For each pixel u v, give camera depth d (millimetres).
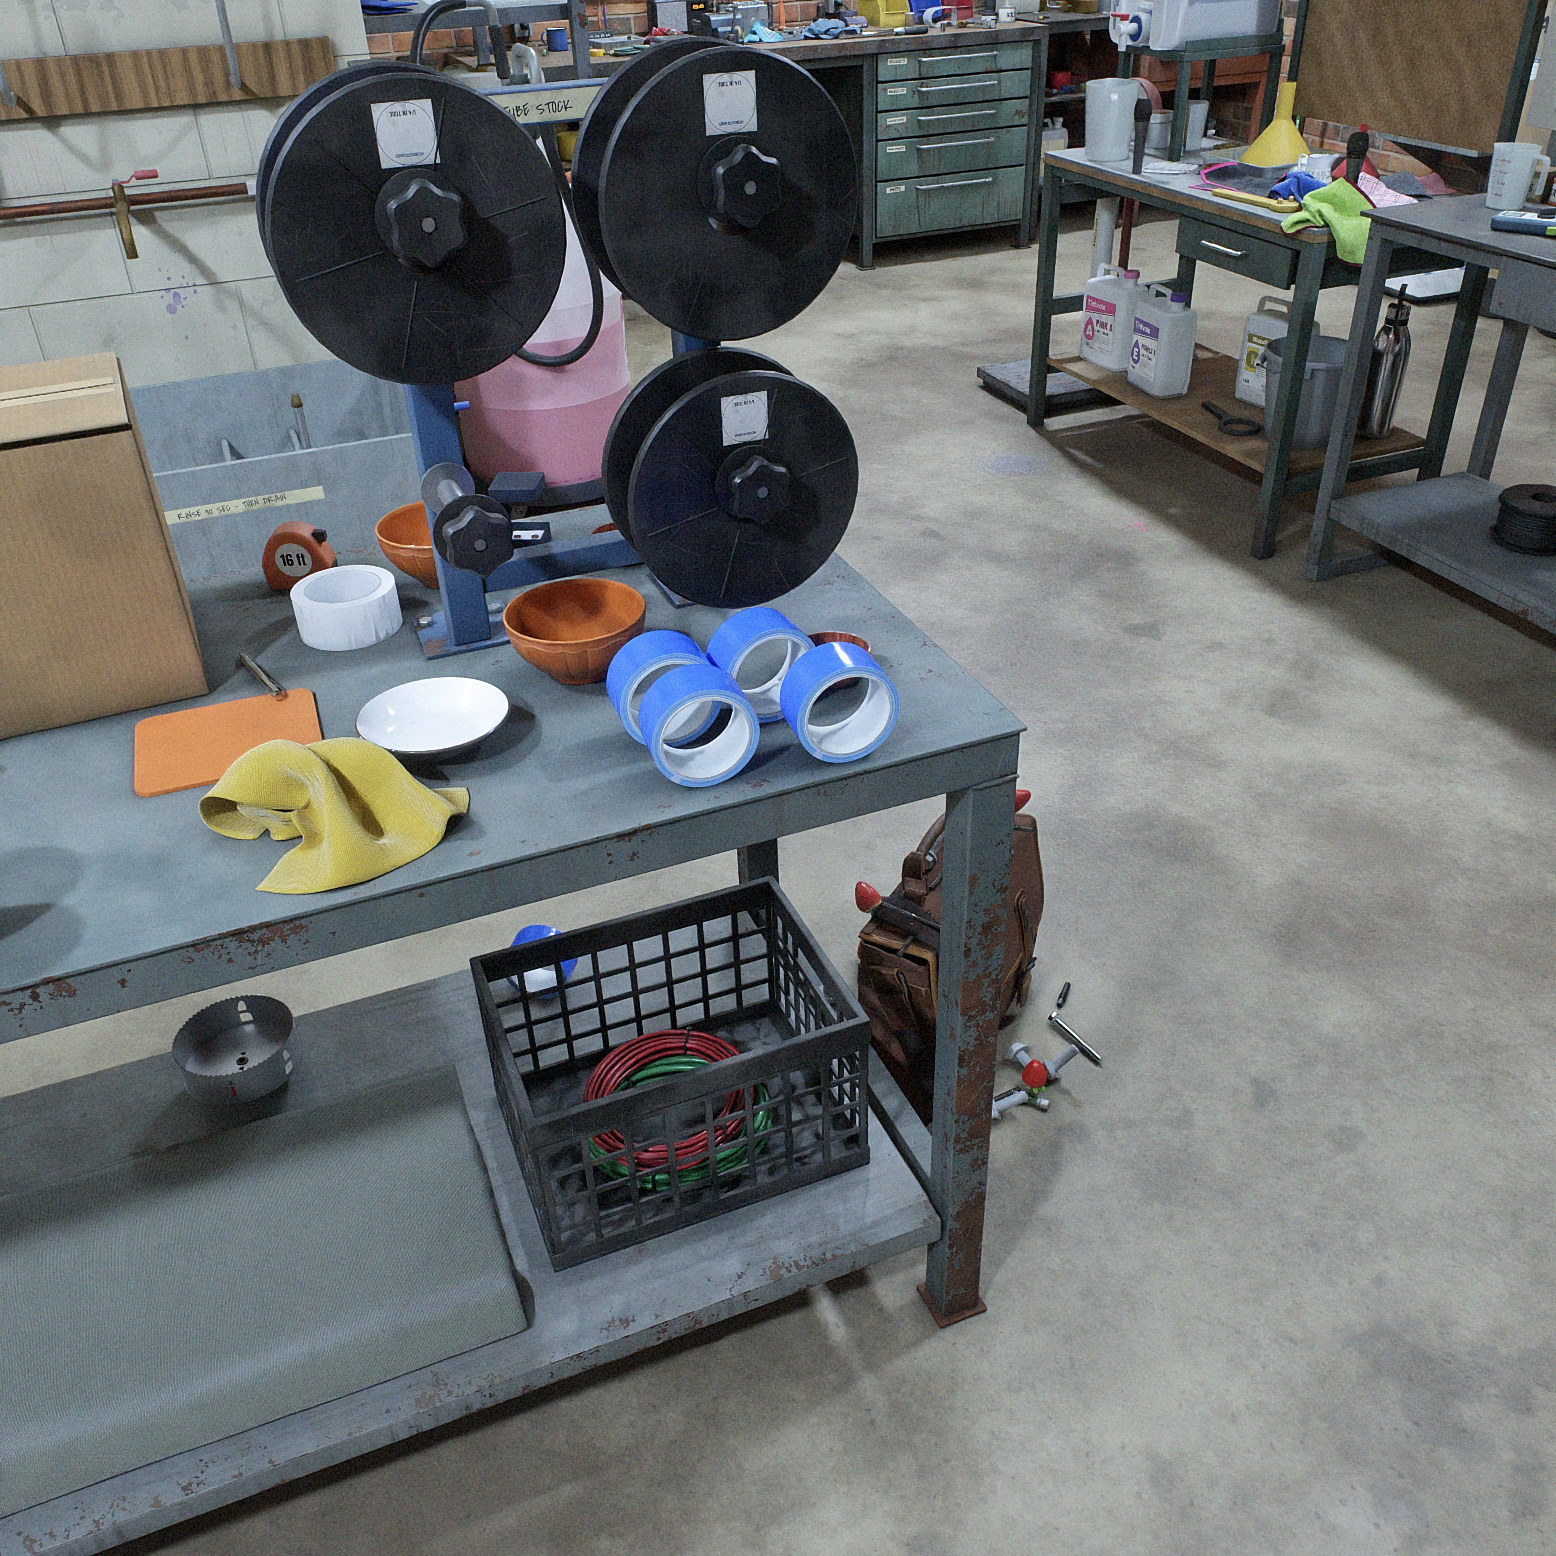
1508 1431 1610
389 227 1109
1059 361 4276
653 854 1205
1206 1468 1585
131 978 1073
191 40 2739
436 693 1334
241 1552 1541
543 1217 1563
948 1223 1652
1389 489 3372
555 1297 1579
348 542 2726
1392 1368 1681
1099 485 4012
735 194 1171
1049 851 2564
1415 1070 2083
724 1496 1576
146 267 2907
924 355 5092
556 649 1318
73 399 1289
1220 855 2538
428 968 2347
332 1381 1479
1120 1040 2155
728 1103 1730
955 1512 1552
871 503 3955
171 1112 1834
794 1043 1565
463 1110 1812
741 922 2123
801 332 5385
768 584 1424
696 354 1365
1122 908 2421
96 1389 1494
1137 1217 1877
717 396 1300
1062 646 3216
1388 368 3534
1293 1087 2063
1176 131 3787
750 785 1224
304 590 1473
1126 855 2547
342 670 1424
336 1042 1934
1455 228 2841
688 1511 1563
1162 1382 1675
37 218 2791
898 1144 1787
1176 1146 1977
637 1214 1608
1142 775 2763
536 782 1239
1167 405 3913
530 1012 1971
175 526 2584
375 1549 1539
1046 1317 1754
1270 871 2494
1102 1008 2215
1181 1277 1797
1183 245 3555
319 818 1171
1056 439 4332
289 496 2633
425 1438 1646
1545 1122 1992
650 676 1393
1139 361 3993
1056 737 2890
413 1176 1722
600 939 1755
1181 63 3704
